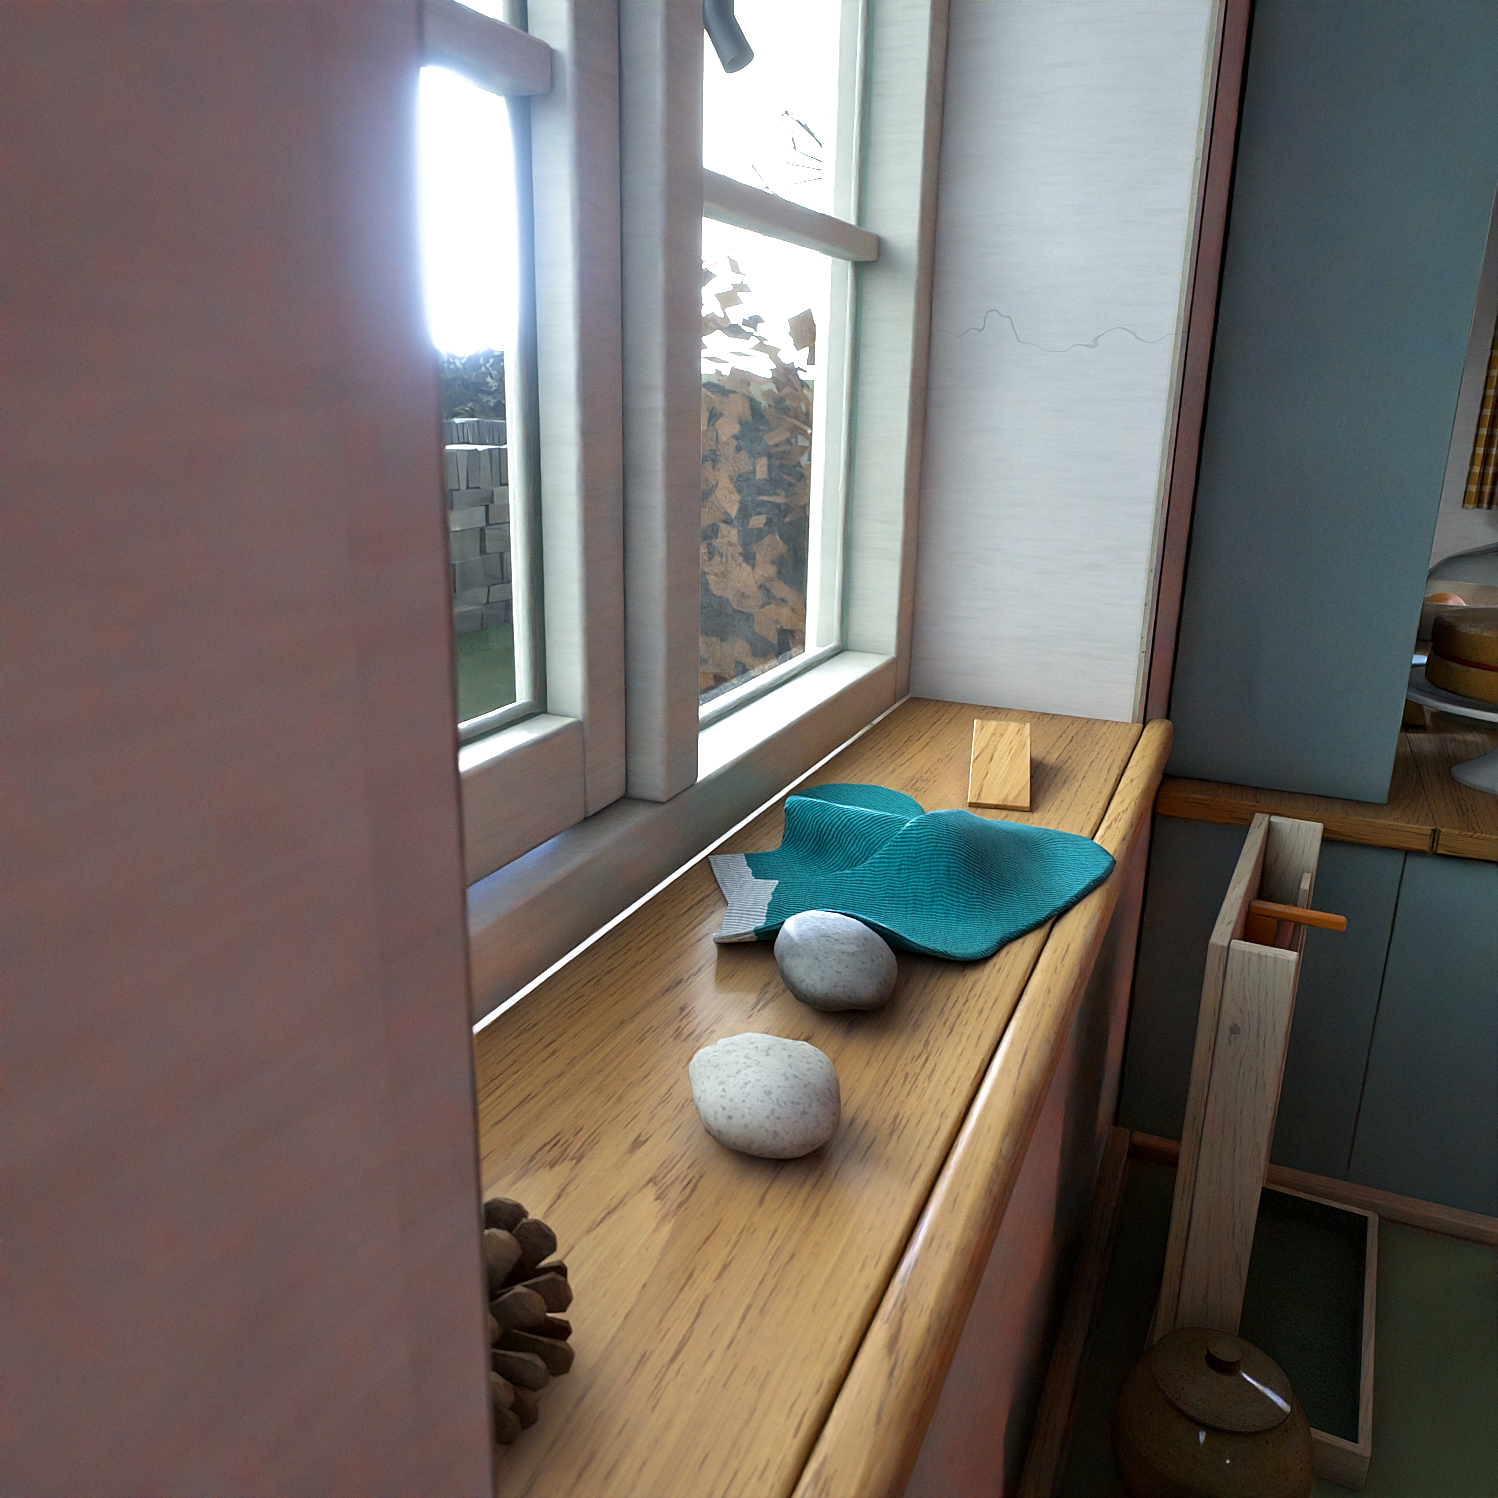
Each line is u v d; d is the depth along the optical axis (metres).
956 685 1.054
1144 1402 0.747
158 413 0.095
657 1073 0.476
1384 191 1.058
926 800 0.799
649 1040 0.500
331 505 0.114
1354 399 1.107
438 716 0.134
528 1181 0.410
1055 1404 0.852
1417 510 1.109
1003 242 0.949
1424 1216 1.064
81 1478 0.101
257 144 0.101
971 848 0.637
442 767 0.136
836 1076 0.432
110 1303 0.102
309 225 0.107
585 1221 0.391
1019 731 0.864
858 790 0.804
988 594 1.023
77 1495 0.101
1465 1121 1.198
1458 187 1.036
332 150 0.111
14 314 0.084
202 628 0.102
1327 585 1.154
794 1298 0.360
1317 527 1.145
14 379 0.084
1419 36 1.021
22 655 0.087
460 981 0.144
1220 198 1.034
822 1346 0.342
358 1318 0.133
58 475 0.088
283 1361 0.123
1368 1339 0.898
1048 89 0.909
